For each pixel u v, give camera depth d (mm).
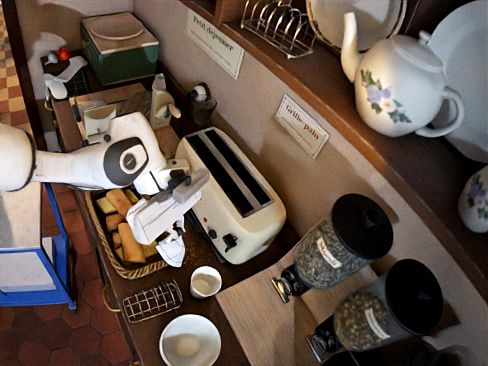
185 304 693
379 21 420
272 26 566
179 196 539
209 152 861
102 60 1314
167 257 714
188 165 634
